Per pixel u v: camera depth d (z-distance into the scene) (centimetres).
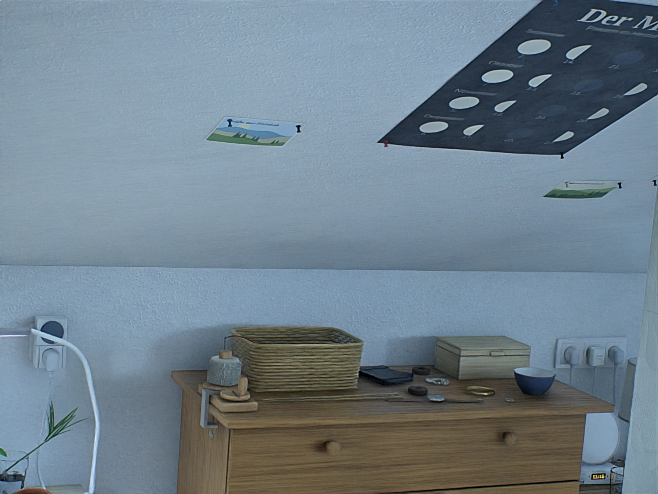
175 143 205.4
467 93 196.4
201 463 267.2
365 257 287.2
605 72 193.3
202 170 219.4
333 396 265.2
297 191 235.9
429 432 266.8
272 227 256.9
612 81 197.2
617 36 180.9
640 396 129.8
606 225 281.4
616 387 333.1
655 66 193.1
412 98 196.9
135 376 279.1
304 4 162.1
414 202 250.1
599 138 224.1
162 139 203.1
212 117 196.2
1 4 154.0
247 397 249.0
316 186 234.2
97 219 240.1
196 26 165.1
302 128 204.2
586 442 309.1
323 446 257.1
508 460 276.0
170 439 284.7
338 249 278.2
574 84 197.0
